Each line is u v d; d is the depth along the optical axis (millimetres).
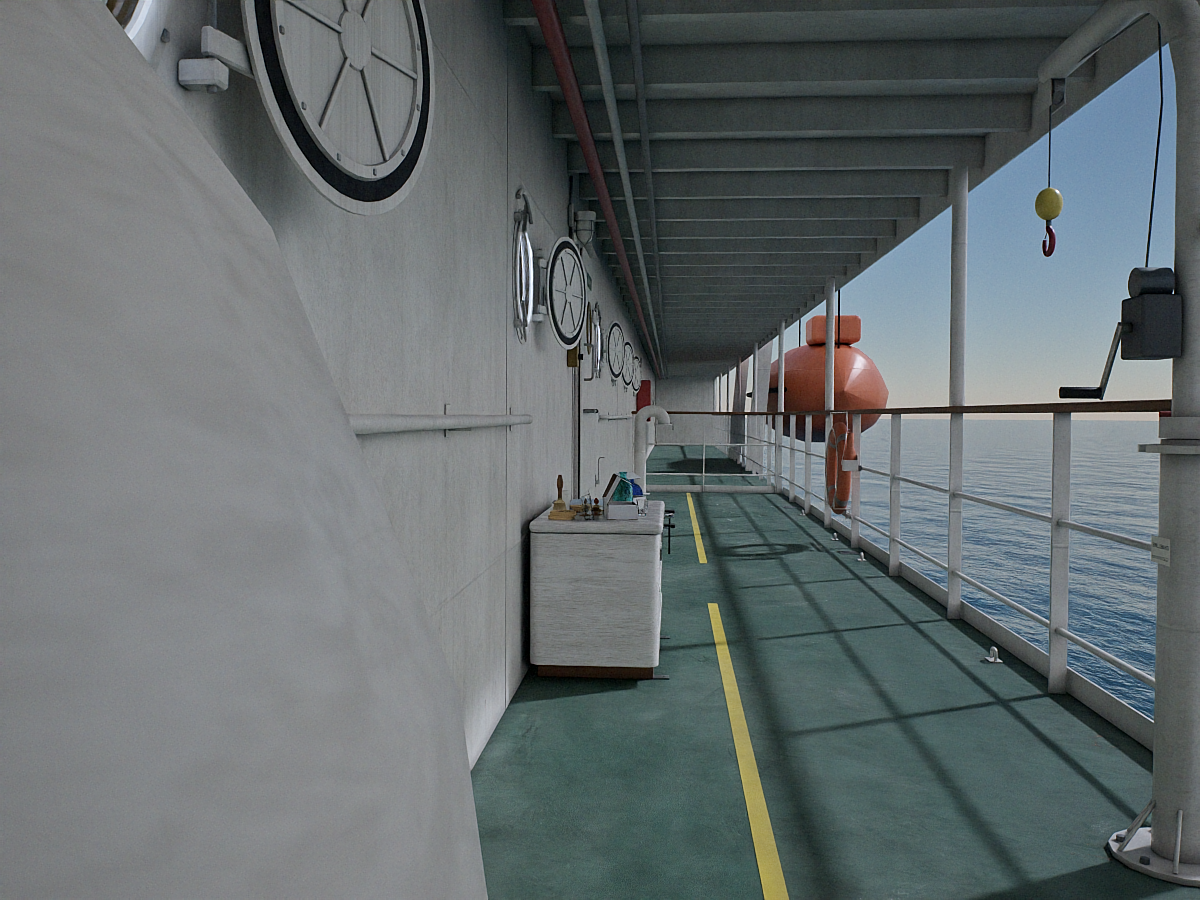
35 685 66
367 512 110
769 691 3797
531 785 2819
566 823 2558
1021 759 3051
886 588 6090
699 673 4058
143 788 69
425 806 98
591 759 3036
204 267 93
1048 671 3791
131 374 81
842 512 8007
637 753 3092
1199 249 2285
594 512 4115
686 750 3122
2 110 81
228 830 74
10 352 72
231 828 74
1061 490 3759
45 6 95
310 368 111
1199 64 2286
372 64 1459
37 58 88
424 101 1598
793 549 7853
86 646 69
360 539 105
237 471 87
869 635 4778
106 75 98
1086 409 3441
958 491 5157
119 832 67
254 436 90
